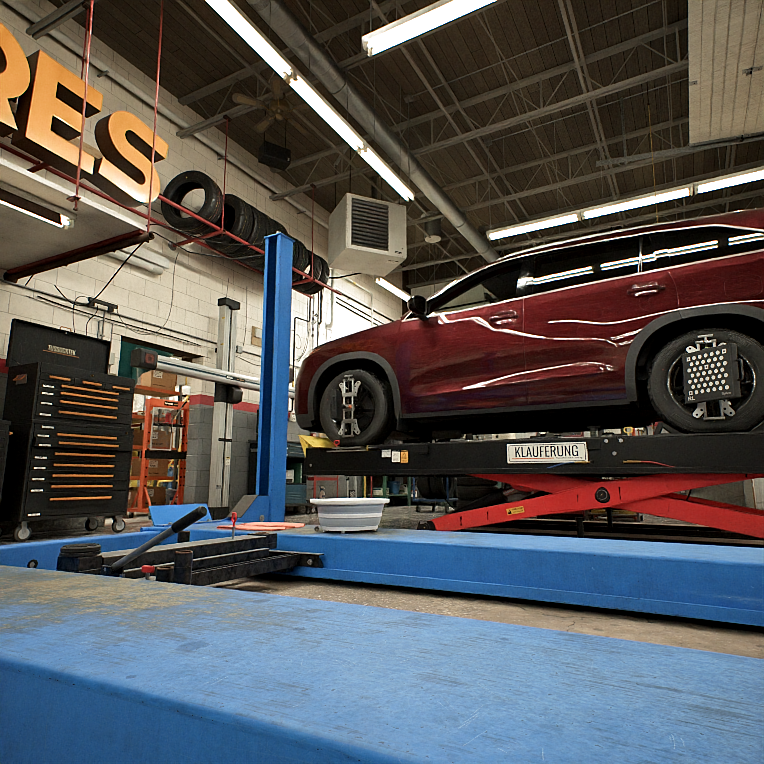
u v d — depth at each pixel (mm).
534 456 4002
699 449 3521
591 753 511
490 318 4483
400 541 2361
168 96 7237
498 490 4389
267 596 1195
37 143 4550
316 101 5260
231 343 7235
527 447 4036
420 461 4436
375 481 11009
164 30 6292
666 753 514
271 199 8893
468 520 4265
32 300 5500
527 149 8445
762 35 5079
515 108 7536
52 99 4696
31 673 768
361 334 5152
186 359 13509
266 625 953
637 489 3732
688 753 515
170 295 6962
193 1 5920
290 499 7614
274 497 3868
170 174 7141
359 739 534
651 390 3861
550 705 616
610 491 3809
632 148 8452
